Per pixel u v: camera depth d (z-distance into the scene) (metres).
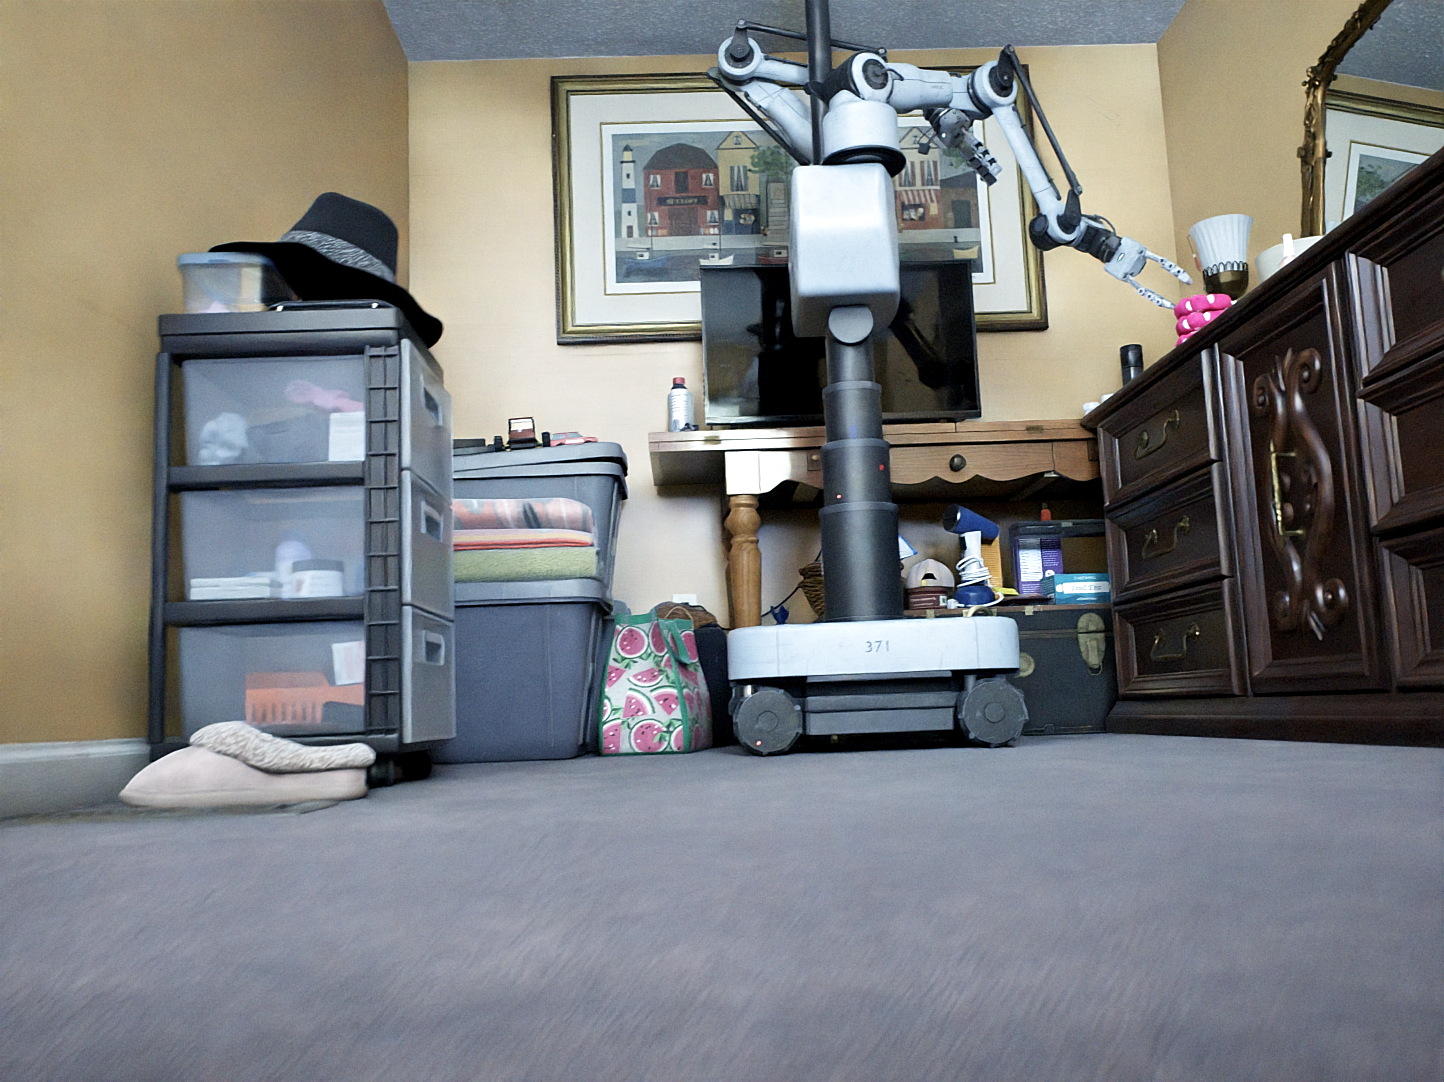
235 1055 0.318
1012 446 3.025
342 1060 0.309
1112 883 0.553
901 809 0.989
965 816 0.907
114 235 1.656
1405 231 1.685
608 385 3.475
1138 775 1.298
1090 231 2.662
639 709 2.589
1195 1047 0.292
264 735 1.552
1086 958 0.396
